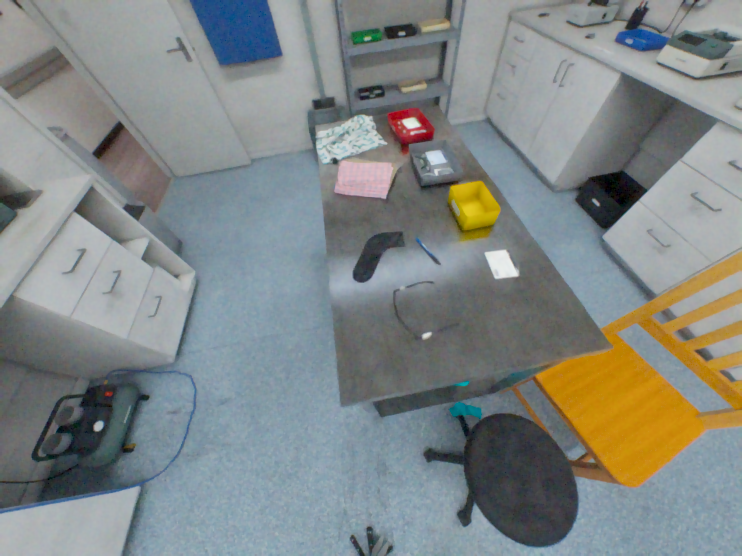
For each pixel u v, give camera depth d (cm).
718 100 118.6
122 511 110.1
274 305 179.5
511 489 74.0
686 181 130.0
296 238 214.6
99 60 195.1
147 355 144.9
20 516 80.9
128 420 136.0
